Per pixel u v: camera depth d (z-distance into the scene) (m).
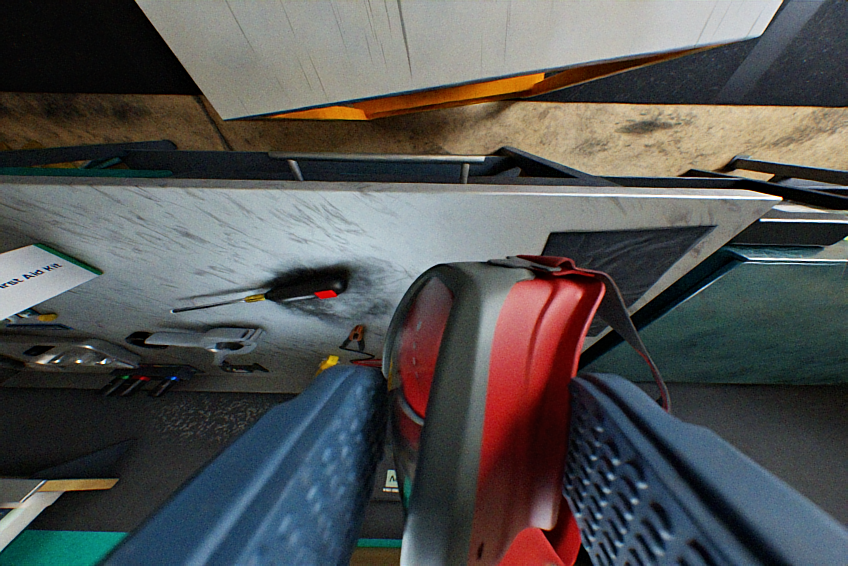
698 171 0.890
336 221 0.221
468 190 0.199
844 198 0.570
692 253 0.244
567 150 0.876
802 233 0.274
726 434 0.516
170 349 0.473
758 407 0.567
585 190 0.205
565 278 0.072
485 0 0.194
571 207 0.205
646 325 0.358
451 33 0.209
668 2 0.193
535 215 0.212
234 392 0.577
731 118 0.788
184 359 0.516
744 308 0.315
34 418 0.522
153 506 0.407
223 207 0.211
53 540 0.373
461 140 0.856
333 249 0.248
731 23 0.202
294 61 0.226
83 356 0.463
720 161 0.896
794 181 0.776
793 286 0.277
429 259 0.257
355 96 0.246
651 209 0.205
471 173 0.776
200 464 0.457
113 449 0.455
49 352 0.489
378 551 0.350
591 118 0.796
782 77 0.703
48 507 0.376
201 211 0.215
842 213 0.410
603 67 0.363
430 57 0.222
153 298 0.329
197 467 0.453
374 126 0.827
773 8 0.195
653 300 0.352
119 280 0.298
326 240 0.240
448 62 0.224
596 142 0.852
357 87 0.240
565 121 0.804
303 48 0.219
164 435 0.497
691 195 0.197
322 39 0.214
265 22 0.206
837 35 0.635
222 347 0.435
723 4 0.194
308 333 0.405
